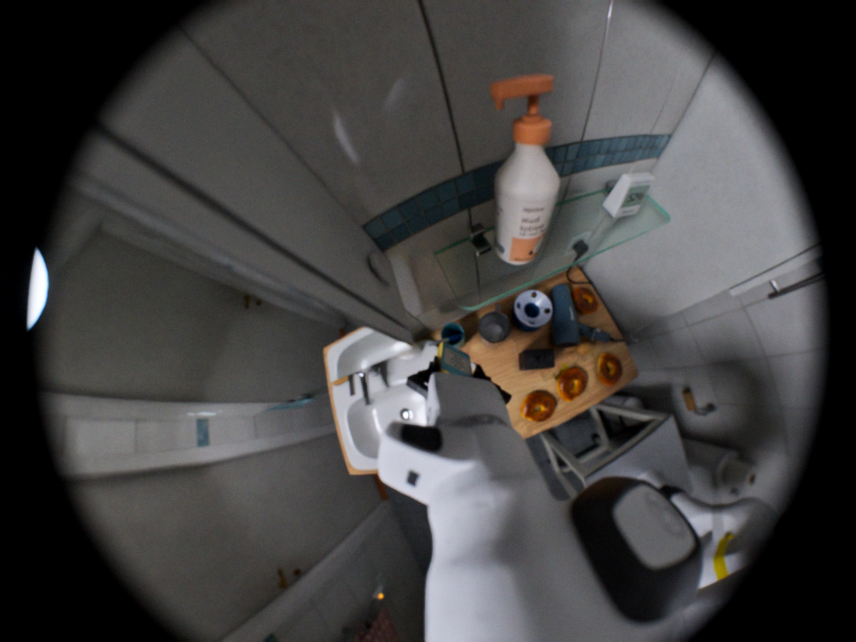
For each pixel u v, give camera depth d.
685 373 0.382
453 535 0.058
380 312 0.161
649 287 0.290
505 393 0.241
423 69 0.062
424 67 0.060
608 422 0.895
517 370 0.501
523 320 0.459
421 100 0.085
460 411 0.157
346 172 0.127
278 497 0.592
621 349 0.395
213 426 0.450
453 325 0.520
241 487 0.457
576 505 0.054
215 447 0.414
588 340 0.444
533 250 0.187
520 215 0.140
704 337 0.277
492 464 0.085
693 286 0.165
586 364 0.430
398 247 0.248
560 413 0.424
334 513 0.819
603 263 0.433
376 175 0.141
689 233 0.137
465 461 0.089
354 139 0.102
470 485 0.077
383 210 0.183
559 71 0.056
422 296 0.402
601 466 0.362
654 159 0.127
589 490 0.062
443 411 0.157
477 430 0.115
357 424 0.660
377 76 0.061
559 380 0.435
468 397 0.182
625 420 0.679
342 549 0.634
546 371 0.470
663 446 0.275
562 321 0.423
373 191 0.157
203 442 0.377
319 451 1.022
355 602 0.404
